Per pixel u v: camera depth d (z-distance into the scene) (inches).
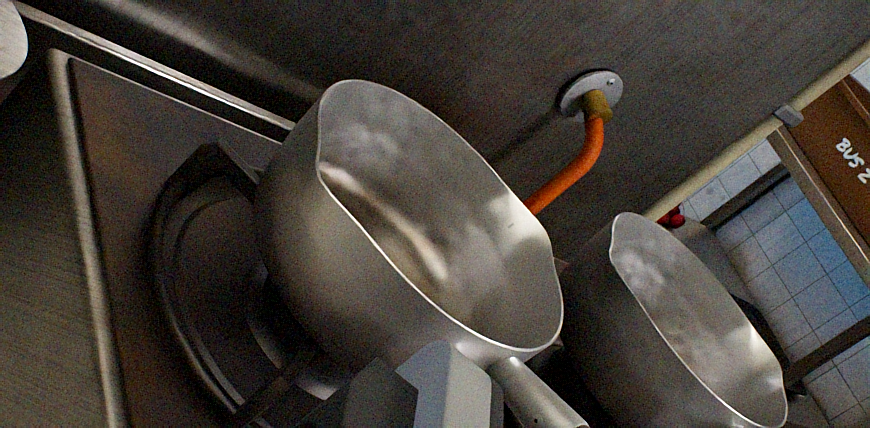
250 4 31.63
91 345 20.79
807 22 39.97
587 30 36.75
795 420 96.65
